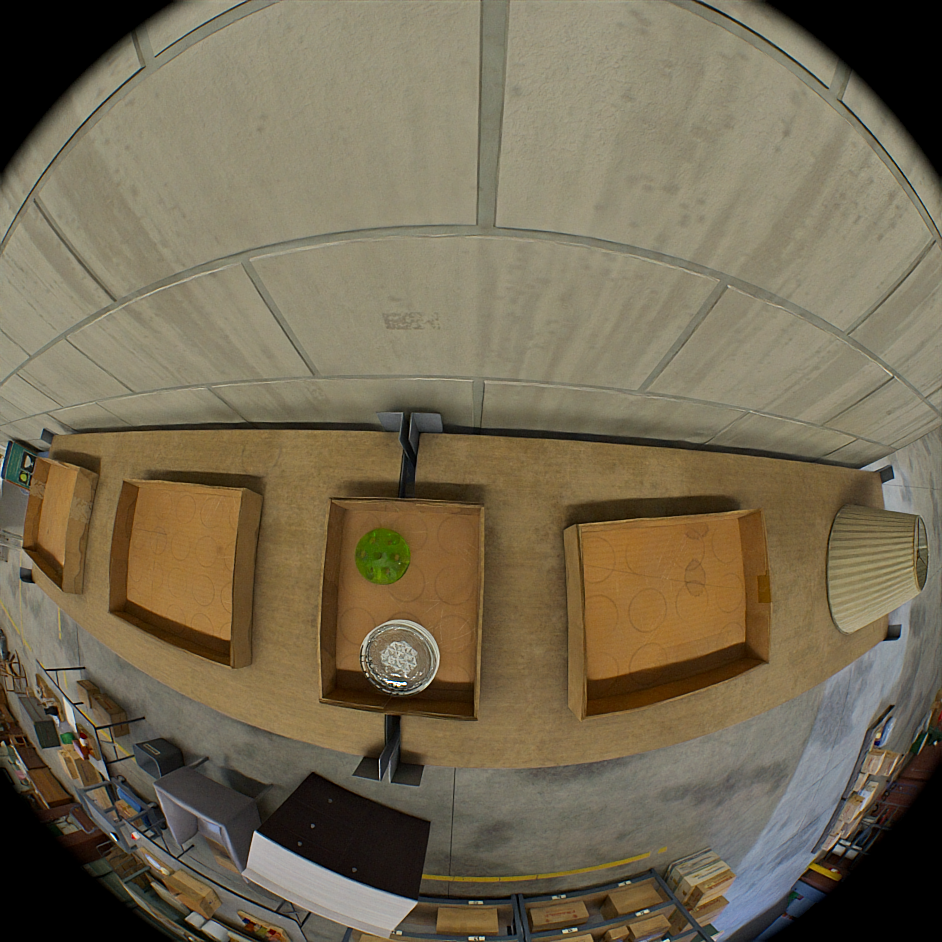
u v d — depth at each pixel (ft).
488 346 1.110
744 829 3.864
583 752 1.096
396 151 0.469
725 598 1.270
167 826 3.537
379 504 1.276
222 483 1.452
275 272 0.762
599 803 5.061
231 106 0.269
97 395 1.279
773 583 1.287
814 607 1.220
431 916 3.320
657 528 1.380
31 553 1.107
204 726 5.397
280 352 1.136
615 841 4.552
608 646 1.235
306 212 0.591
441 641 1.250
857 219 0.263
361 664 1.214
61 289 0.479
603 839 4.619
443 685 1.194
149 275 0.635
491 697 1.190
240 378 1.294
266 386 1.379
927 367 0.464
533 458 1.490
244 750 5.319
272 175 0.472
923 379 0.539
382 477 1.464
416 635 1.257
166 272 0.651
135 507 1.388
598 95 0.314
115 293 0.642
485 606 1.305
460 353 1.156
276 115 0.331
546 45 0.230
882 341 0.556
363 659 1.221
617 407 1.438
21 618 4.968
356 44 0.219
